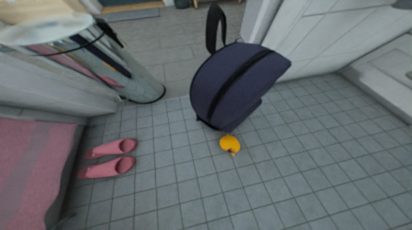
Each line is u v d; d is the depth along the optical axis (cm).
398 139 47.3
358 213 35.9
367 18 31.4
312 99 59.0
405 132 48.8
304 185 40.1
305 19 27.4
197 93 18.8
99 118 56.8
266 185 40.4
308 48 39.3
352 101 57.6
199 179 42.0
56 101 38.1
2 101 32.8
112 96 62.1
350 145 46.6
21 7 94.7
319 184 40.1
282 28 30.7
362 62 55.4
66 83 42.3
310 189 39.4
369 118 52.7
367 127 50.4
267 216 36.2
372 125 50.8
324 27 31.3
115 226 36.0
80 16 27.3
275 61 14.9
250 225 35.2
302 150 46.2
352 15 29.2
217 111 19.2
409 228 33.9
